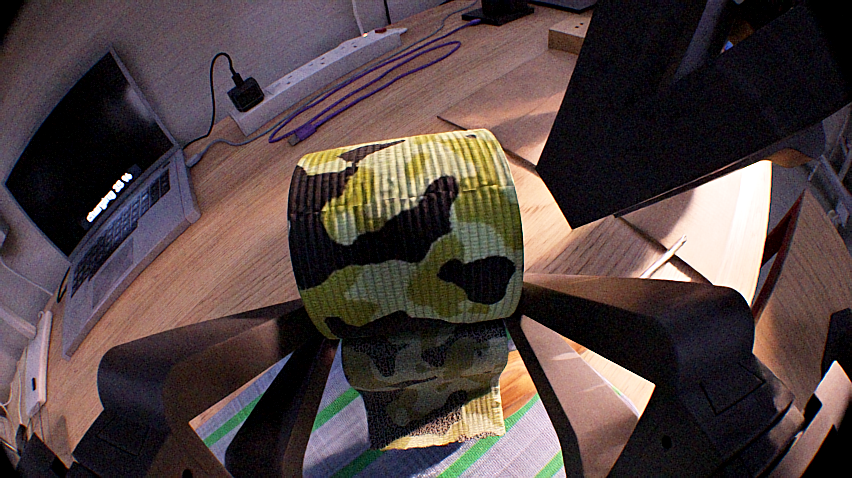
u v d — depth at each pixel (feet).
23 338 0.941
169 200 1.074
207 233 0.952
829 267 0.520
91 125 0.941
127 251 0.960
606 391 0.195
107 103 0.958
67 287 0.979
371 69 1.373
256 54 1.499
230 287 0.792
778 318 0.575
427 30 1.617
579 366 0.221
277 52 1.576
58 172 0.883
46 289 1.040
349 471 0.480
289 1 1.412
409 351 0.285
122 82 0.968
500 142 0.887
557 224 0.704
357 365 0.284
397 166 0.220
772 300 0.617
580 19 1.201
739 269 0.513
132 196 1.232
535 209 0.741
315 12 1.558
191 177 1.217
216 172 1.173
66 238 1.036
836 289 0.450
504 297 0.227
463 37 1.457
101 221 1.181
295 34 1.575
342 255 0.207
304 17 1.538
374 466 0.480
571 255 0.651
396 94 1.190
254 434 0.194
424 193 0.209
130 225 1.069
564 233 0.686
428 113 1.062
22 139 0.649
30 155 0.698
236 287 0.788
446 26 1.612
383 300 0.219
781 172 3.012
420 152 0.227
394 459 0.483
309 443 0.520
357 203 0.209
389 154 0.229
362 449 0.502
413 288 0.215
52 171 0.850
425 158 0.222
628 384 0.471
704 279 0.529
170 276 0.877
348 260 0.207
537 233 0.701
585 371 0.215
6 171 0.605
